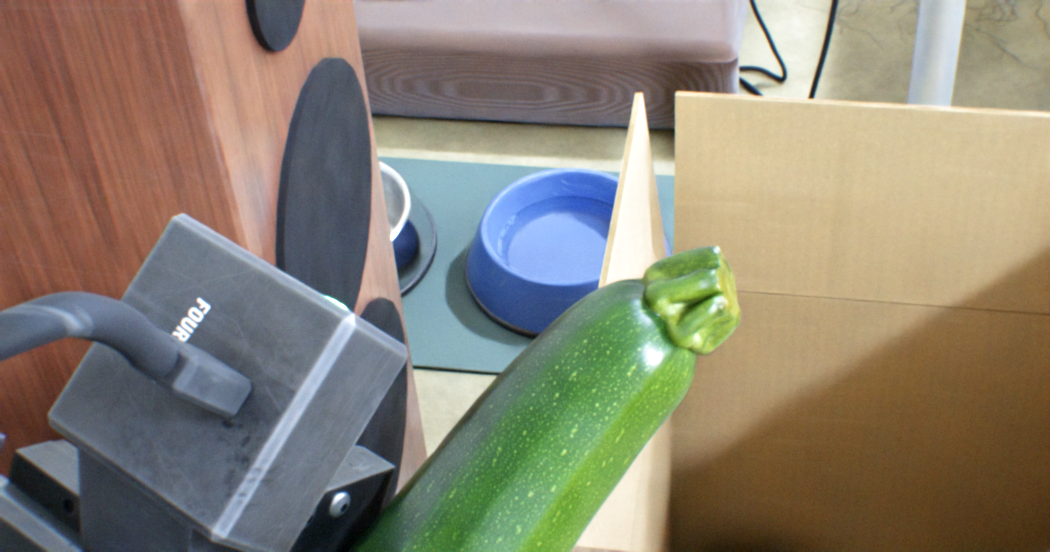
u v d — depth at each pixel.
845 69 1.759
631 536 0.971
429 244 1.587
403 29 1.670
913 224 1.049
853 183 1.037
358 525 0.395
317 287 0.831
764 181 1.047
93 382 0.285
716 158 1.042
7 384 0.824
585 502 0.383
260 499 0.273
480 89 1.680
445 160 1.697
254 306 0.278
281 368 0.273
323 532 0.383
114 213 0.726
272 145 0.753
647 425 0.385
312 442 0.278
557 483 0.376
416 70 1.679
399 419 1.016
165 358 0.256
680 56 1.625
